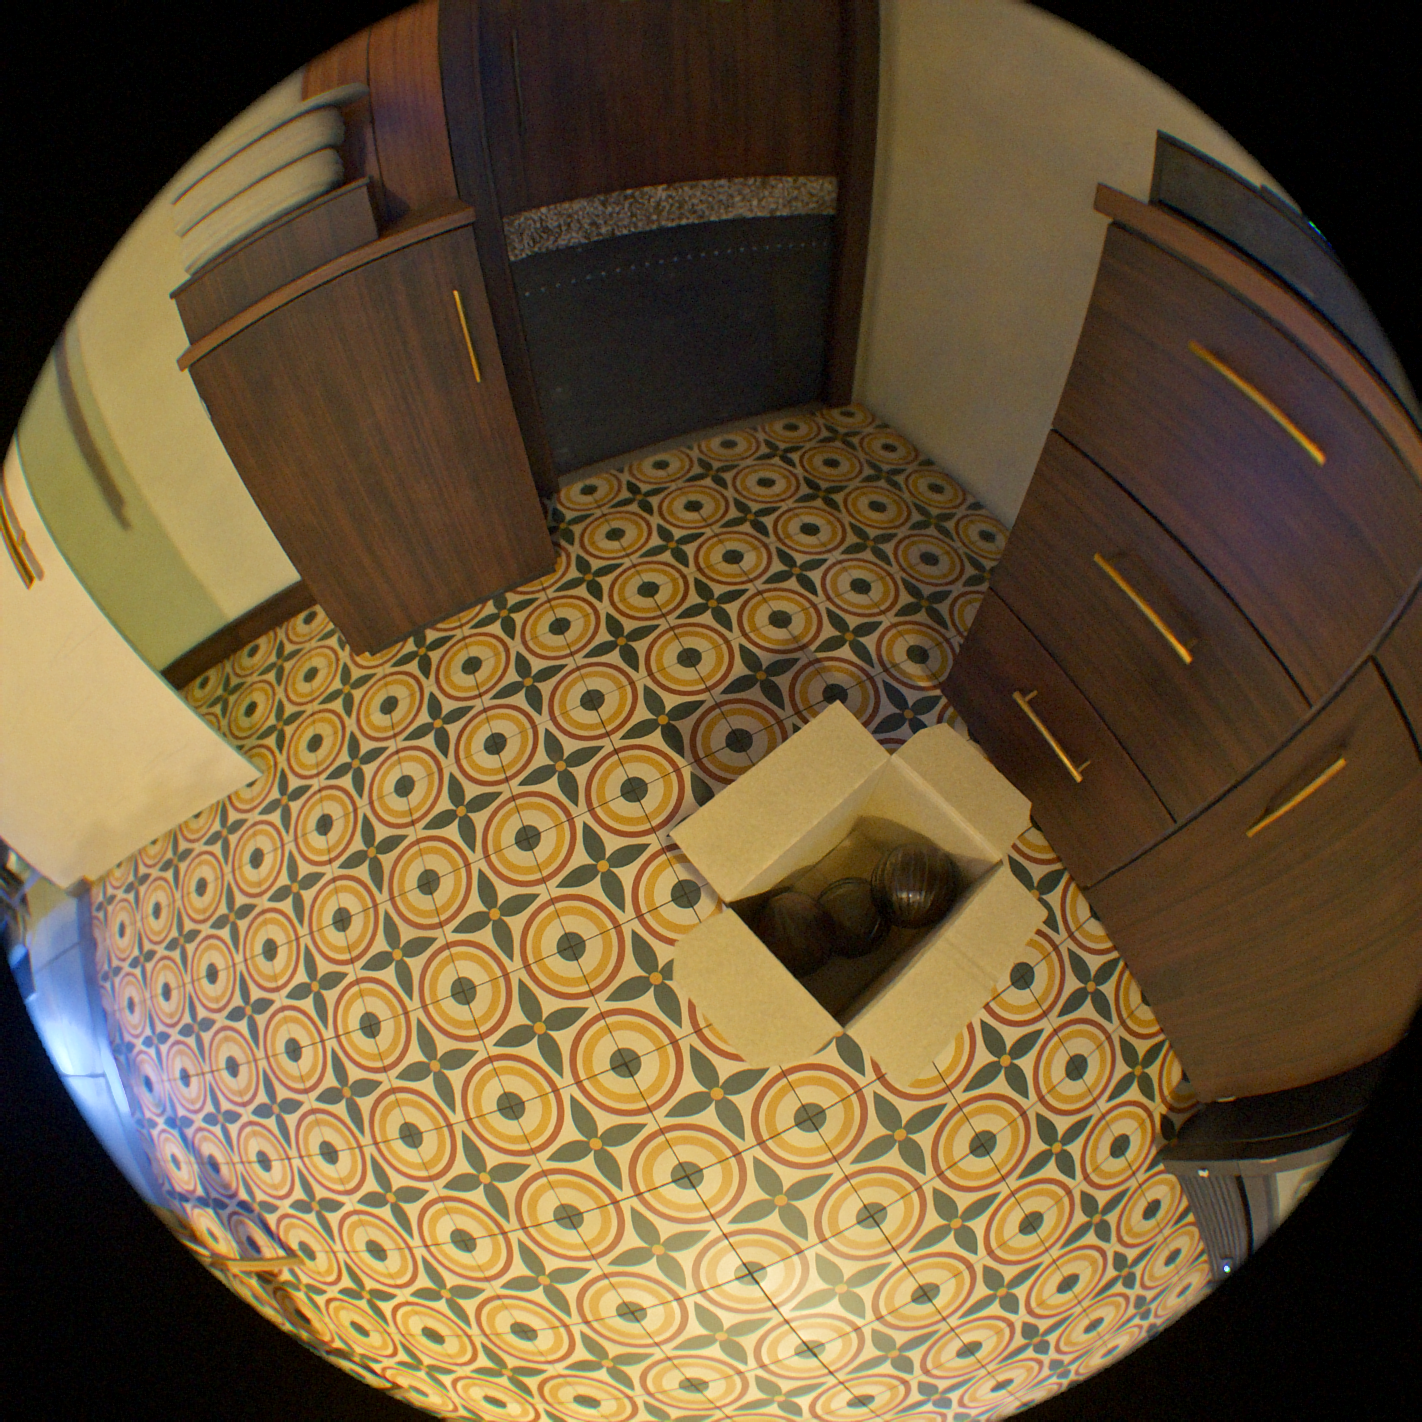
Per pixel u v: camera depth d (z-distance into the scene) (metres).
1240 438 0.324
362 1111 0.681
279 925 0.844
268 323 0.510
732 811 0.685
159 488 0.777
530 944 0.859
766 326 1.354
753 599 1.218
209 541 0.960
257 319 0.486
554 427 1.328
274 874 0.898
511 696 1.105
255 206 0.362
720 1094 0.737
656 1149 0.690
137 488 0.730
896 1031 0.558
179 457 0.770
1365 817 0.283
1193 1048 0.571
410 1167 0.638
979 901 0.629
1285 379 0.246
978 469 1.344
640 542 1.317
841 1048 0.769
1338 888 0.321
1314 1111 0.277
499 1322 0.484
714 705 1.086
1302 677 0.345
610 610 1.211
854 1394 0.395
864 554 1.287
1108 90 0.358
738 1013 0.572
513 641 1.176
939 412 1.369
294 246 0.458
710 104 0.777
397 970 0.823
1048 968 0.807
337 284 0.534
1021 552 0.671
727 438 1.539
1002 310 1.003
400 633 1.086
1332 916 0.328
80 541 0.670
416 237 0.538
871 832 0.908
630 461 1.491
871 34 0.613
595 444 1.427
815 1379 0.429
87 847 0.746
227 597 1.091
